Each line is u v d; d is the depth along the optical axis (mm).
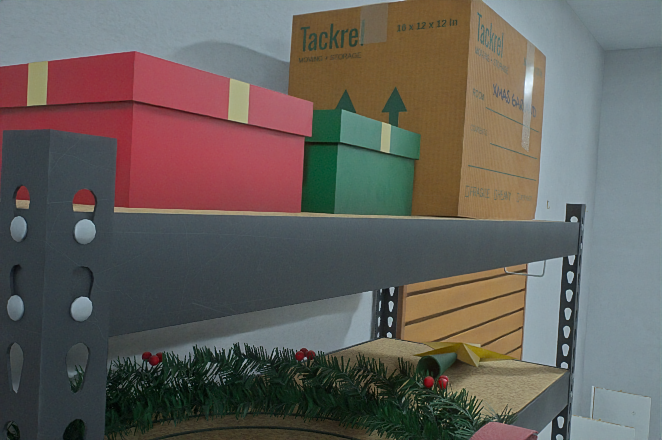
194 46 1003
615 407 3468
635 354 3678
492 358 1306
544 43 2676
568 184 3201
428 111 947
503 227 886
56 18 802
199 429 868
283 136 630
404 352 1414
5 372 317
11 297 312
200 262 391
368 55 1001
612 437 2912
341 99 1027
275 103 608
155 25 935
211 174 548
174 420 828
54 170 302
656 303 3622
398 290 1556
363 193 766
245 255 426
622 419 3448
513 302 2467
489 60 989
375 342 1502
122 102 480
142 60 472
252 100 580
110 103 488
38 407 303
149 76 479
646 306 3649
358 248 552
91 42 847
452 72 928
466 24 917
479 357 1305
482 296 2160
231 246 414
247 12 1103
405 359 1350
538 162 1258
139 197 484
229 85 553
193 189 531
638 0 2879
